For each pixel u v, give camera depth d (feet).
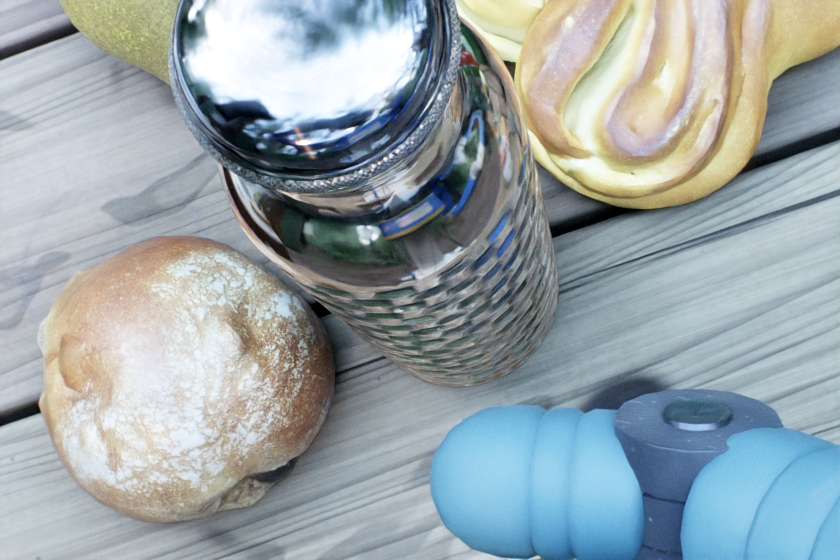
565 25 1.519
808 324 1.576
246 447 1.493
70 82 1.760
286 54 0.800
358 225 0.957
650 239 1.619
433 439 1.611
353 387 1.635
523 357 1.569
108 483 1.495
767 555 0.356
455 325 1.211
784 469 0.367
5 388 1.696
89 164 1.736
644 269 1.613
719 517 0.368
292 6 0.805
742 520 0.364
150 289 1.497
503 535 0.404
